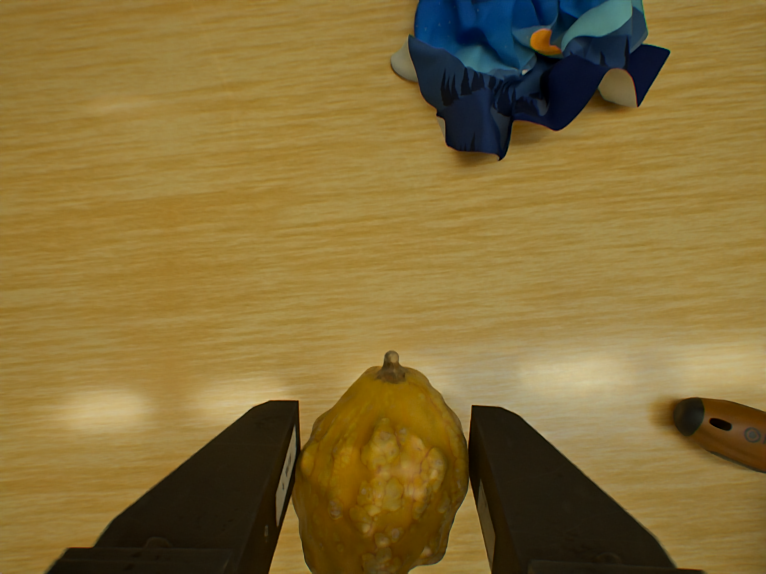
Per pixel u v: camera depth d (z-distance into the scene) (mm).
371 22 360
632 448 293
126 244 340
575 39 312
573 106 297
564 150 331
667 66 338
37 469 314
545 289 315
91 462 313
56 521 307
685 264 312
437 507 150
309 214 335
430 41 338
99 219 345
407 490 146
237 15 369
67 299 335
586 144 331
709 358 300
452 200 330
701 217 317
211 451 139
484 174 332
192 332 325
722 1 344
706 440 270
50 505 310
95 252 340
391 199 333
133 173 350
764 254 310
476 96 294
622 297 310
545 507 119
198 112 355
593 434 296
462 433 163
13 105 367
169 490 124
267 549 127
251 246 333
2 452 318
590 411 299
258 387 315
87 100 363
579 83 291
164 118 356
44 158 357
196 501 120
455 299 317
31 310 335
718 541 281
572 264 316
